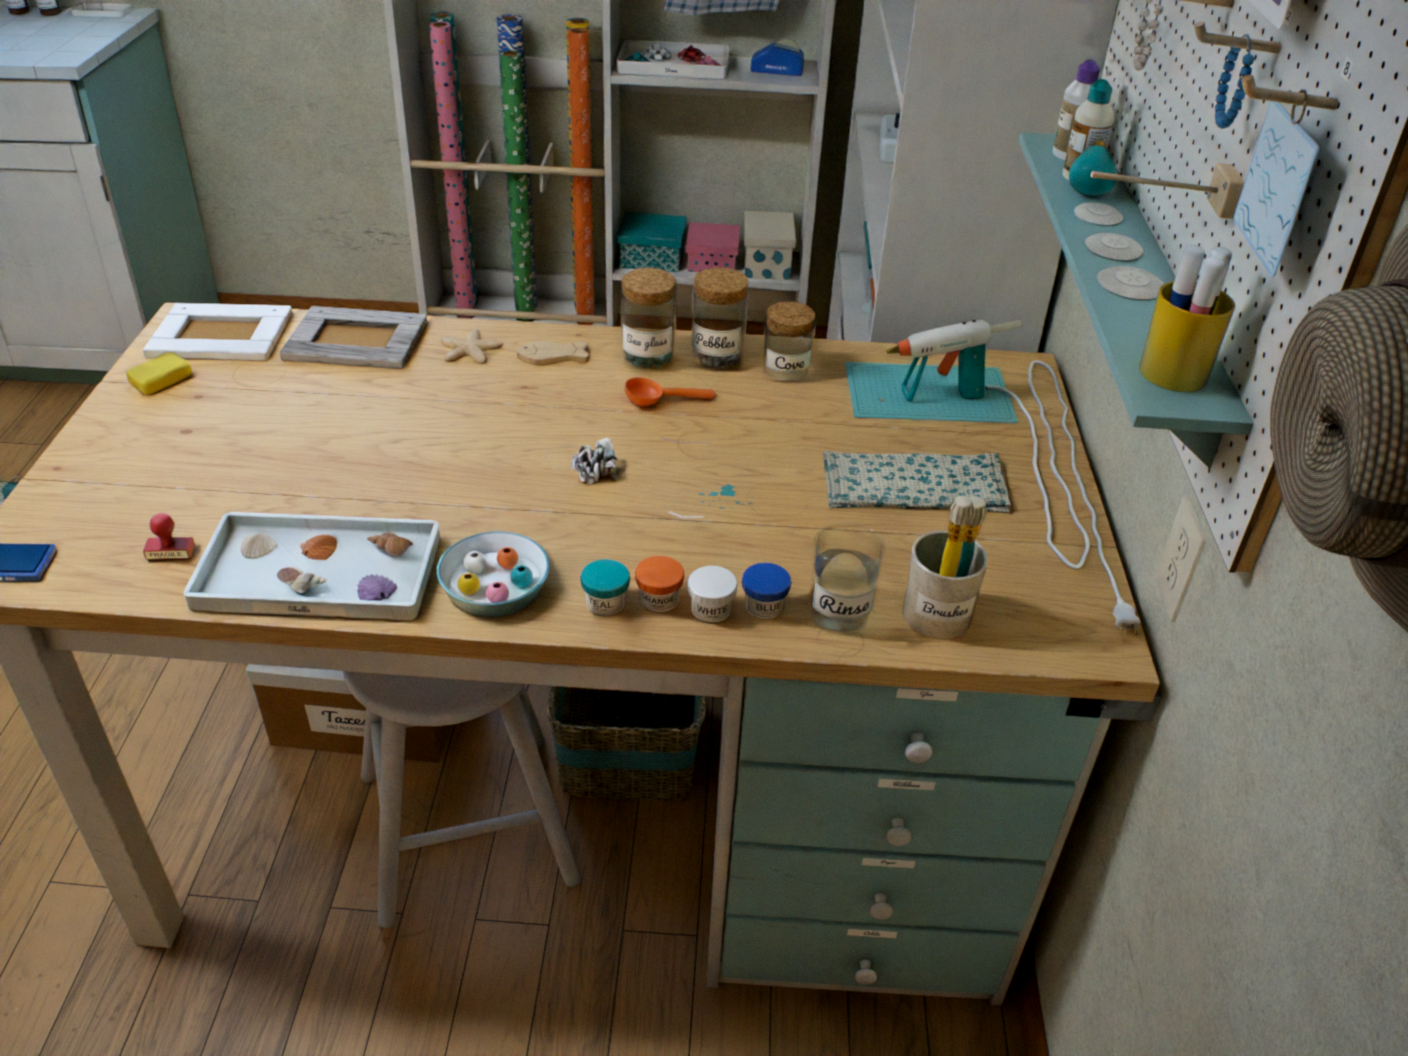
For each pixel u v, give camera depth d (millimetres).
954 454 1682
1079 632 1412
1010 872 1606
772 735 1459
